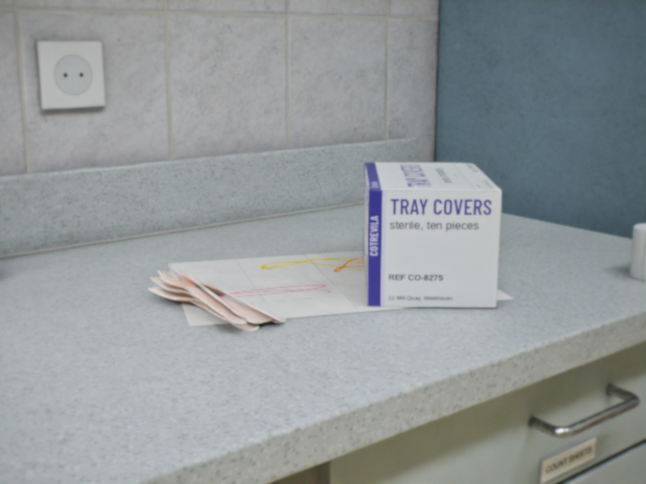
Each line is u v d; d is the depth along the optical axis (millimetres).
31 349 736
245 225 1231
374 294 847
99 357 718
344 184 1364
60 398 635
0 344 749
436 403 677
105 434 577
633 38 1170
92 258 1044
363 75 1379
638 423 960
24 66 1045
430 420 676
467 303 846
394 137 1445
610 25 1195
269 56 1262
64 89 1070
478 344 748
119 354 725
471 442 778
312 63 1312
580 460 895
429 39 1455
